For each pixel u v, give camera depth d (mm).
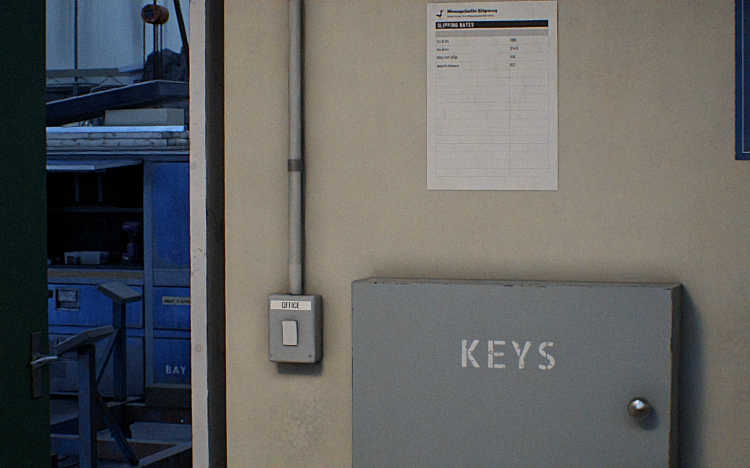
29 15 4013
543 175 2804
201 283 2979
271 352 2917
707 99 2720
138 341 10390
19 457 4003
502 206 2828
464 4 2828
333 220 2915
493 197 2832
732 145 2712
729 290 2725
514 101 2812
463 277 2853
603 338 2691
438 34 2844
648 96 2748
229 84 2959
